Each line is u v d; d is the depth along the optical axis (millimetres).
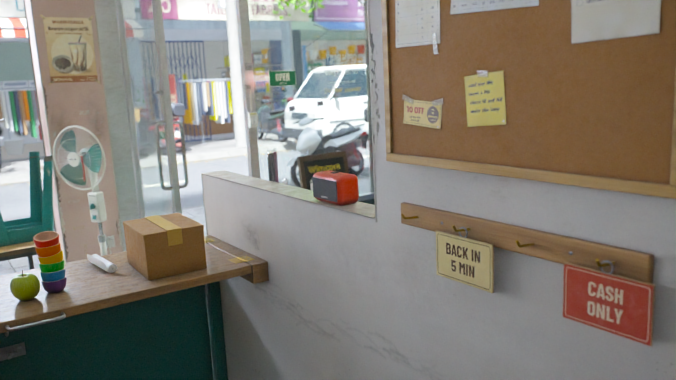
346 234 1680
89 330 2261
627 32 937
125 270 2072
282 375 2142
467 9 1190
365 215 1599
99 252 4404
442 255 1318
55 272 1854
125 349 2348
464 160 1257
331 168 5479
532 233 1137
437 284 1401
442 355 1423
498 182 1208
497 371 1286
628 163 967
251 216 2161
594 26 979
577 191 1065
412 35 1330
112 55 4330
